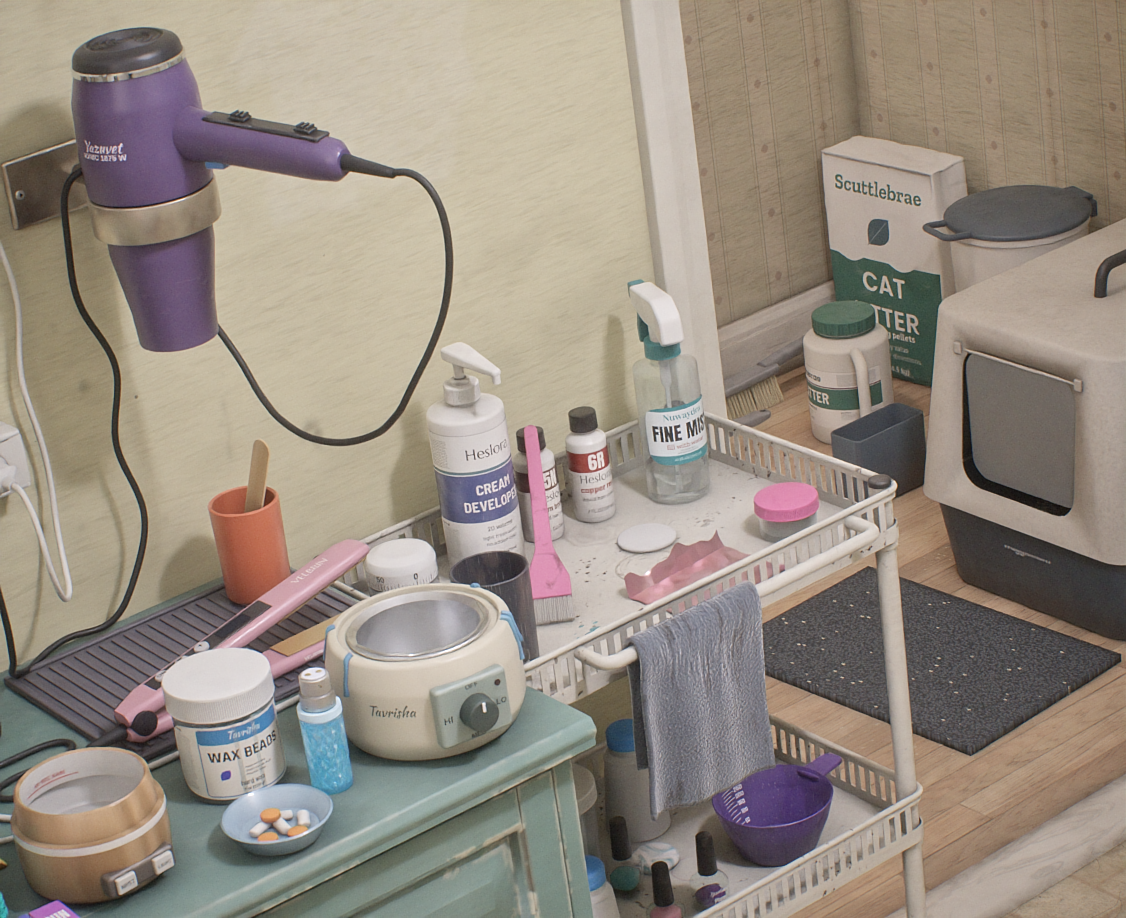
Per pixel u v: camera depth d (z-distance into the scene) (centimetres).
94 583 250.6
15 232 237.6
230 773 219.0
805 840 270.7
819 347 458.2
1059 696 382.3
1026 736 375.4
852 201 477.0
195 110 224.0
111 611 252.4
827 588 417.6
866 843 269.5
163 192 225.1
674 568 260.3
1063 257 411.9
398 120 258.1
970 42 463.1
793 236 488.2
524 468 266.7
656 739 242.8
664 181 276.4
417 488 269.6
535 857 227.8
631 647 240.1
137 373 248.1
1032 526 395.7
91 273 242.9
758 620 246.2
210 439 254.3
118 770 215.3
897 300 477.3
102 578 251.0
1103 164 449.2
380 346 263.1
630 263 278.6
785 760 289.6
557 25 266.3
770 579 247.9
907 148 473.5
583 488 270.7
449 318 267.0
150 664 241.9
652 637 240.2
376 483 266.6
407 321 264.2
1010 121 462.3
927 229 439.9
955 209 445.4
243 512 251.4
